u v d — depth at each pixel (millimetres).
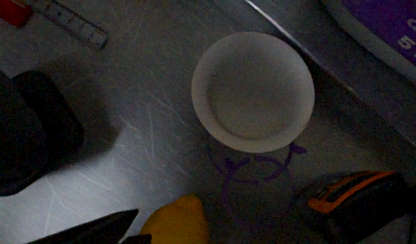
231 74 295
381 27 254
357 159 350
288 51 266
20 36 276
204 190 311
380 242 353
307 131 337
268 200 325
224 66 275
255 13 283
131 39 300
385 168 357
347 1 253
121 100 296
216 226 313
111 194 292
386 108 305
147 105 301
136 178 297
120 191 293
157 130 303
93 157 289
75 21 283
